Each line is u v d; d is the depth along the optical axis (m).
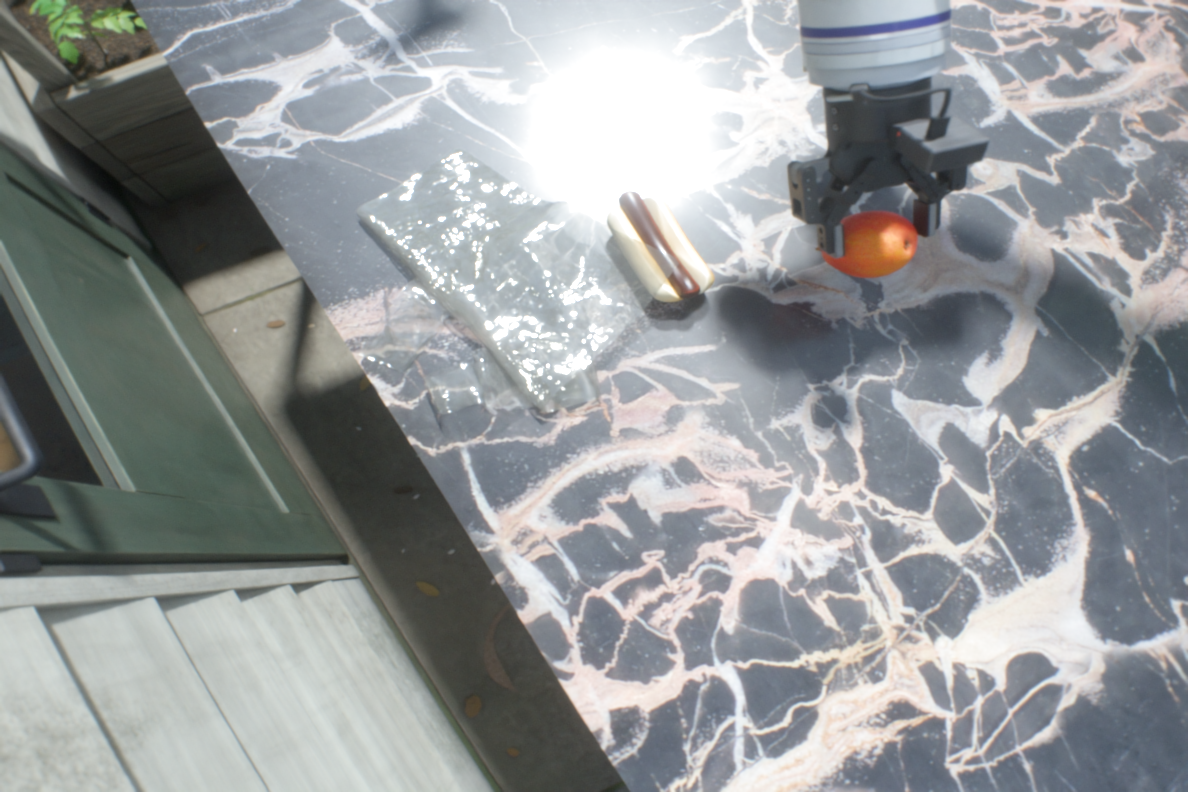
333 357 1.675
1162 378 0.819
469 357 0.814
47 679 0.587
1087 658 0.738
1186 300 0.845
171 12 0.934
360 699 1.169
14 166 1.227
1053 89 0.920
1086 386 0.815
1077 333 0.832
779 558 0.760
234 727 0.806
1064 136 0.901
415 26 0.931
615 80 0.914
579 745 1.465
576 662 0.731
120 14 1.362
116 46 1.461
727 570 0.756
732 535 0.766
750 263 0.850
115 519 0.835
